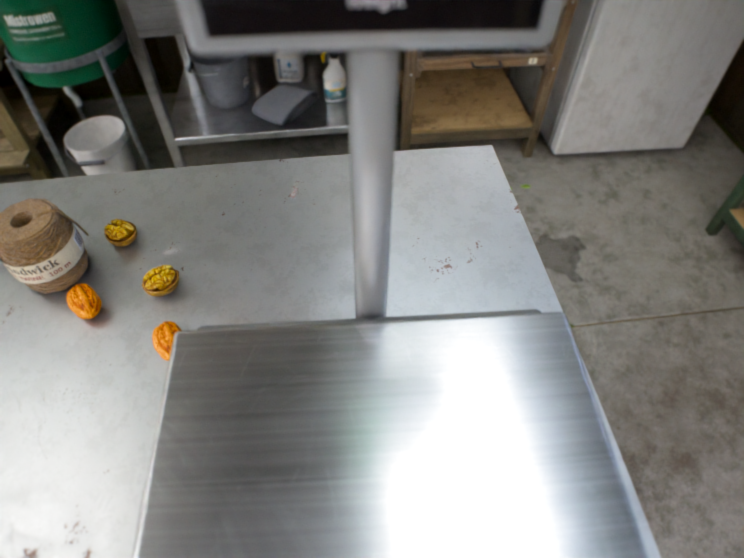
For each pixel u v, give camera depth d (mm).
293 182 661
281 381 367
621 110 1887
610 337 1540
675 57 1725
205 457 332
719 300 1629
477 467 329
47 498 410
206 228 608
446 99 2056
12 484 416
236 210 628
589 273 1699
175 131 1860
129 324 521
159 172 674
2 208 631
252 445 337
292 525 306
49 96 2043
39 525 396
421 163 686
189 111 1941
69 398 468
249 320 526
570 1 1577
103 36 1589
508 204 637
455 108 2015
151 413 460
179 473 325
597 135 1972
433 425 347
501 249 589
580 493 318
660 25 1623
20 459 430
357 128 279
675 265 1723
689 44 1688
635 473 1279
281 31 225
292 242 594
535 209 1892
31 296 543
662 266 1720
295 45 232
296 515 310
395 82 262
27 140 1804
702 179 2015
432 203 637
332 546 299
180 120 1904
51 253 506
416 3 219
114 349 502
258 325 421
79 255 539
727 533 1181
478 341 389
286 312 532
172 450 334
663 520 1205
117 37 1632
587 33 1690
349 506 313
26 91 1640
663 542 1173
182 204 634
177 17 1474
